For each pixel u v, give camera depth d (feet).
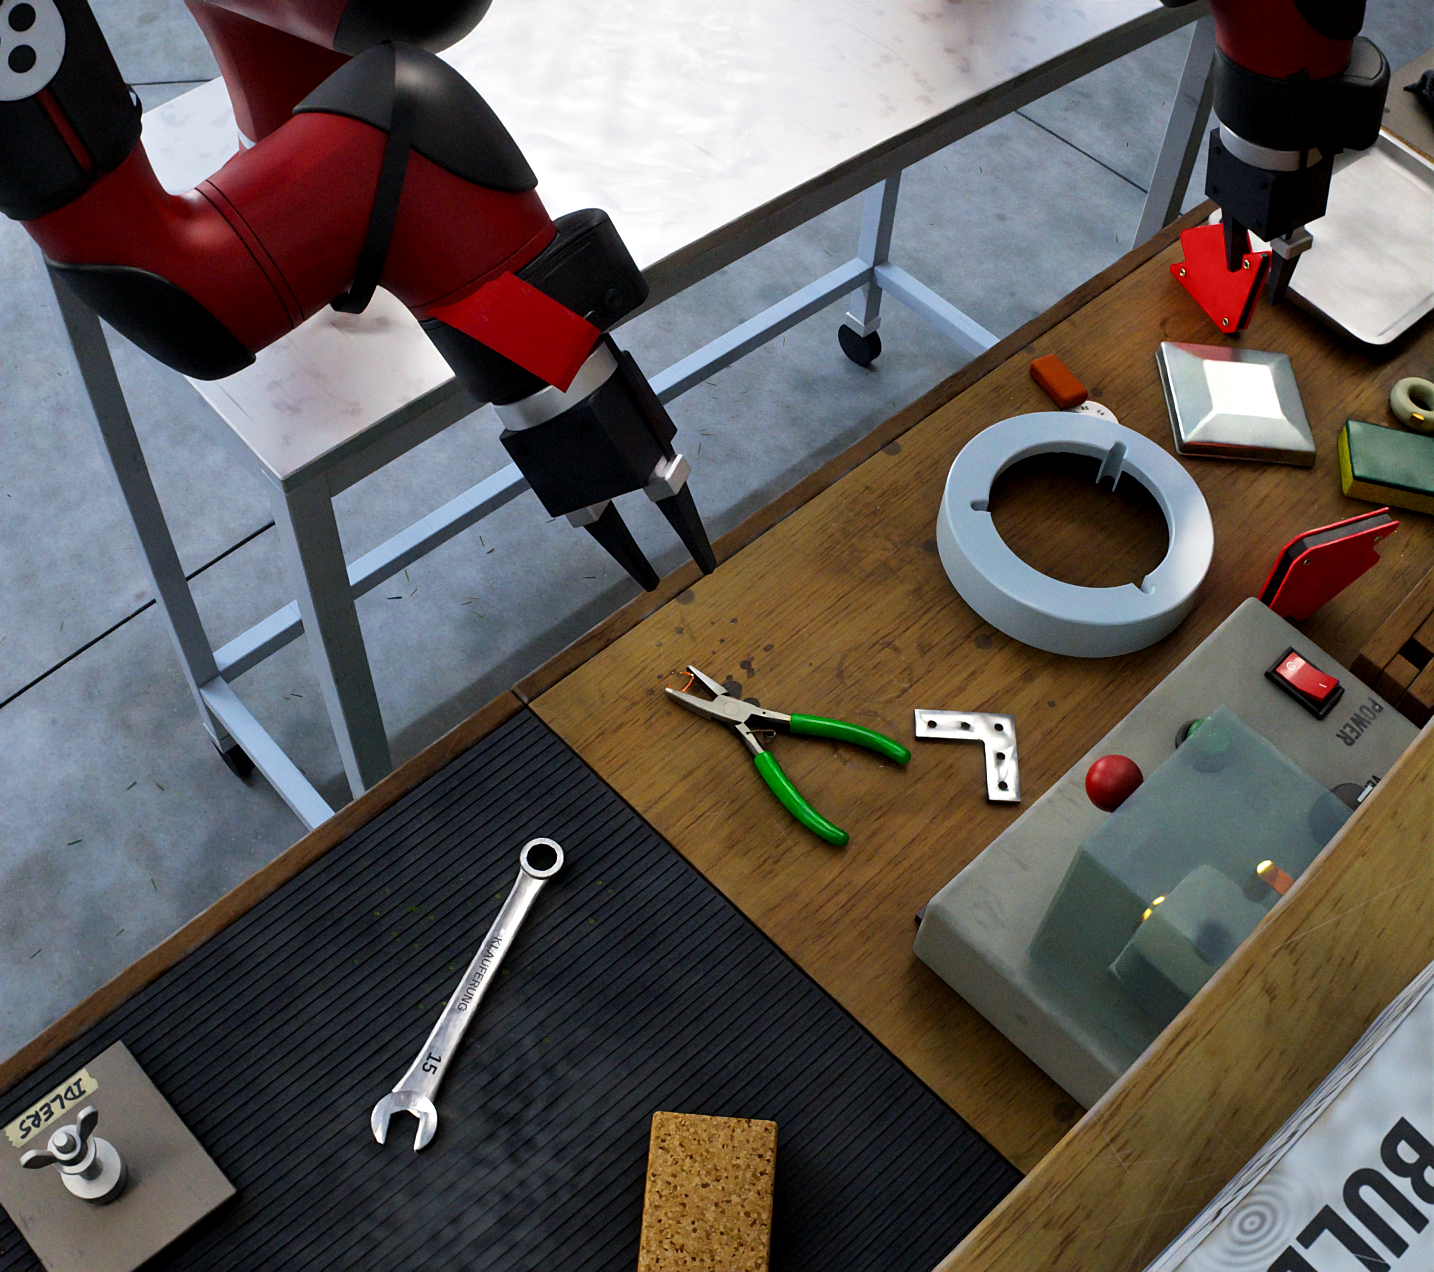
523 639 6.740
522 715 3.038
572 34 4.256
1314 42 2.619
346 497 7.146
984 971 2.577
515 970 2.733
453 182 2.304
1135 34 4.579
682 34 4.276
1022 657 3.171
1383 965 1.372
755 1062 2.661
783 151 3.970
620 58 4.191
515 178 2.363
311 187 2.217
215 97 4.048
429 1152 2.537
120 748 6.325
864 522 3.351
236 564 6.899
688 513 2.697
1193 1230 1.062
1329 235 4.022
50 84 1.896
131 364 7.596
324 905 2.785
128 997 2.656
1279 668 2.878
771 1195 2.433
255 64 3.232
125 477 4.757
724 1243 2.381
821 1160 2.565
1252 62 2.710
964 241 8.390
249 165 2.224
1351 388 3.692
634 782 2.963
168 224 2.124
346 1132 2.546
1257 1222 0.957
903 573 3.278
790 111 4.077
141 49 9.268
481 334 2.391
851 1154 2.571
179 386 3.533
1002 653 3.174
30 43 1.847
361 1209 2.471
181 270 2.144
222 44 3.200
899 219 8.466
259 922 2.758
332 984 2.696
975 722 3.059
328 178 2.223
